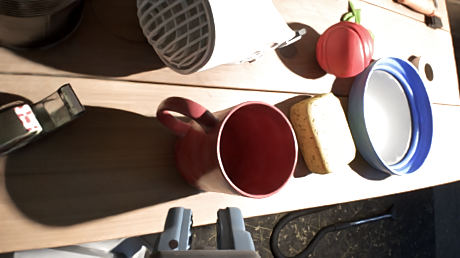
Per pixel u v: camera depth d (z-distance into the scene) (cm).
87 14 29.7
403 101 52.1
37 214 26.0
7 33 23.1
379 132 47.8
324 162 38.0
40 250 79.5
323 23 45.2
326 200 41.9
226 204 34.6
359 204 174.9
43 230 26.0
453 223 224.0
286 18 41.9
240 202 35.5
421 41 58.0
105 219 28.6
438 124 57.7
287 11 42.1
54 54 28.0
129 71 31.1
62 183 27.2
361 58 38.4
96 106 29.2
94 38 29.8
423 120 52.0
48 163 26.8
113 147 29.6
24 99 26.4
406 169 48.2
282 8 41.7
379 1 52.7
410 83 51.7
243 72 37.6
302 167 40.5
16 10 19.6
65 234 26.9
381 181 47.7
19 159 25.8
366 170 46.3
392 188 48.9
